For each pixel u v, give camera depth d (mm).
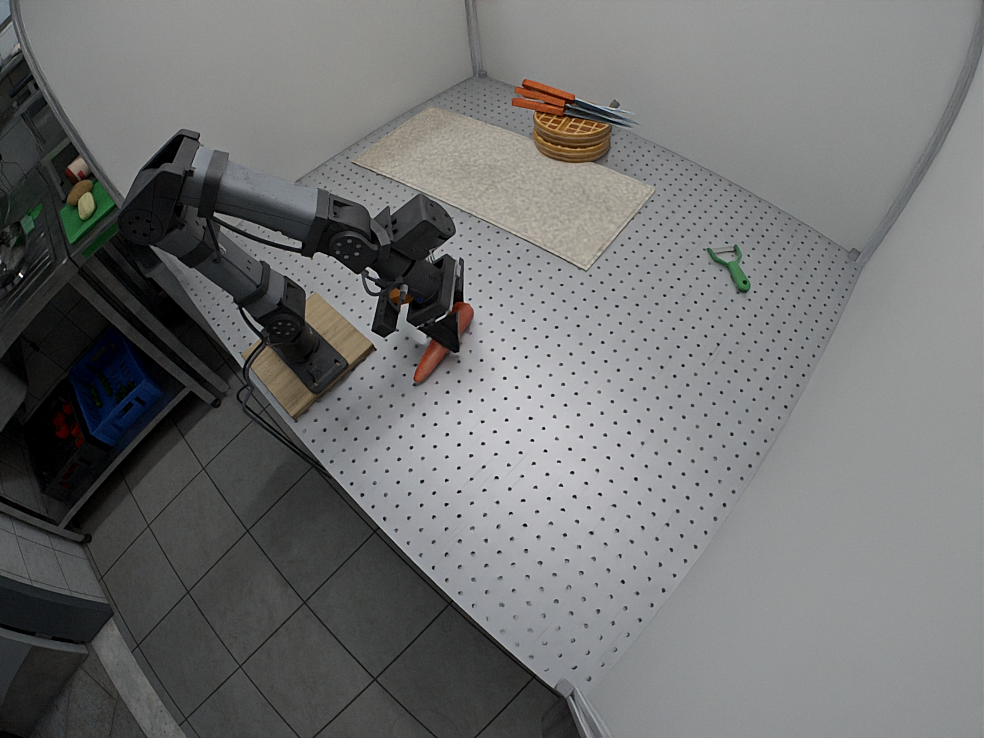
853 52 557
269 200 489
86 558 1391
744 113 809
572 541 620
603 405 715
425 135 1085
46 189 1149
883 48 508
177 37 617
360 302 842
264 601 1338
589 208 918
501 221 913
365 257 585
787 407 689
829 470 348
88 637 1211
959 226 316
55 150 950
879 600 160
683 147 979
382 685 1208
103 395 1525
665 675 347
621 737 307
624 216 903
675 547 604
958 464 162
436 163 1022
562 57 1013
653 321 783
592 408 714
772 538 372
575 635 558
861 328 546
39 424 1410
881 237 743
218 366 1795
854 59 565
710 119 876
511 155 1019
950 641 96
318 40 842
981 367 182
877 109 598
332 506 1491
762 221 890
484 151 1033
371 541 1429
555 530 629
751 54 704
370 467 689
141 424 1457
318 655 1254
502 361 763
